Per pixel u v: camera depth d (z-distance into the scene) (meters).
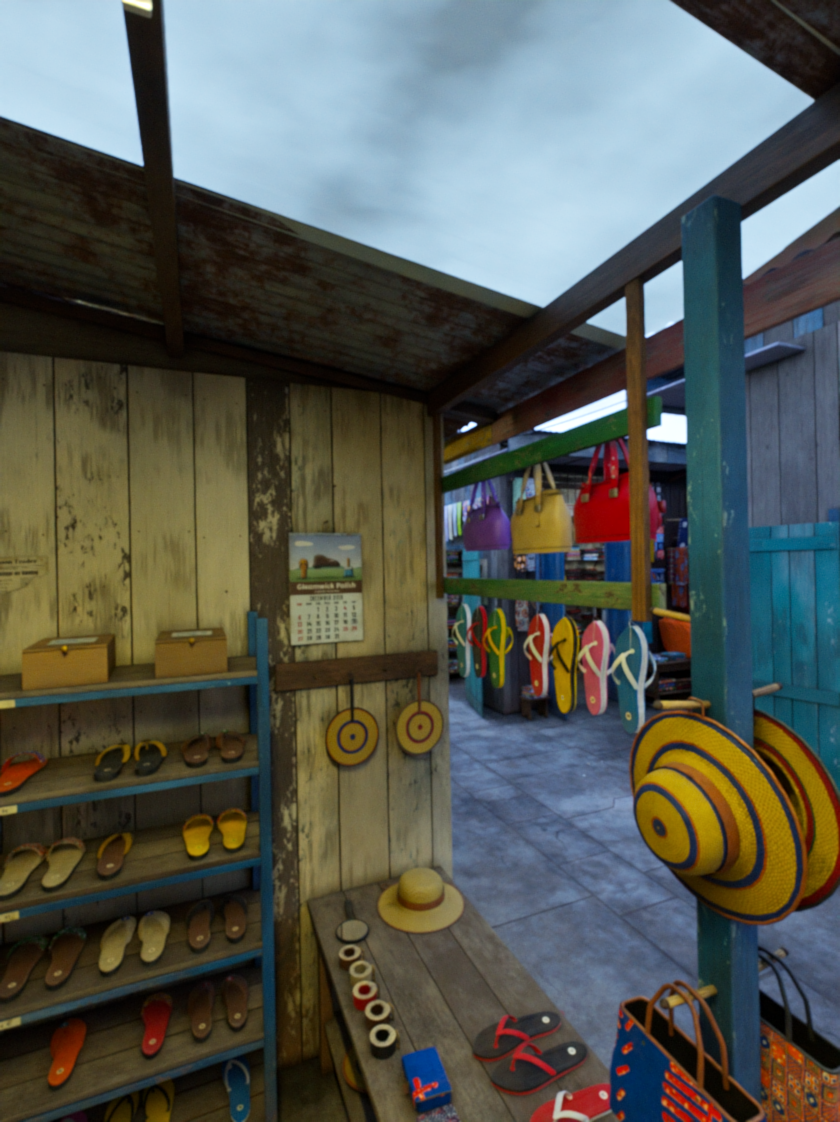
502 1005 1.530
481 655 1.999
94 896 1.492
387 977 1.641
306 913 2.044
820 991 2.325
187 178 1.165
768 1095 0.957
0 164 1.195
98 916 1.783
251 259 1.459
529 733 5.930
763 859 0.829
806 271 1.173
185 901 1.885
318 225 1.273
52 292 1.737
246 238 1.351
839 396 3.135
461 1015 1.497
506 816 3.994
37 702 1.447
